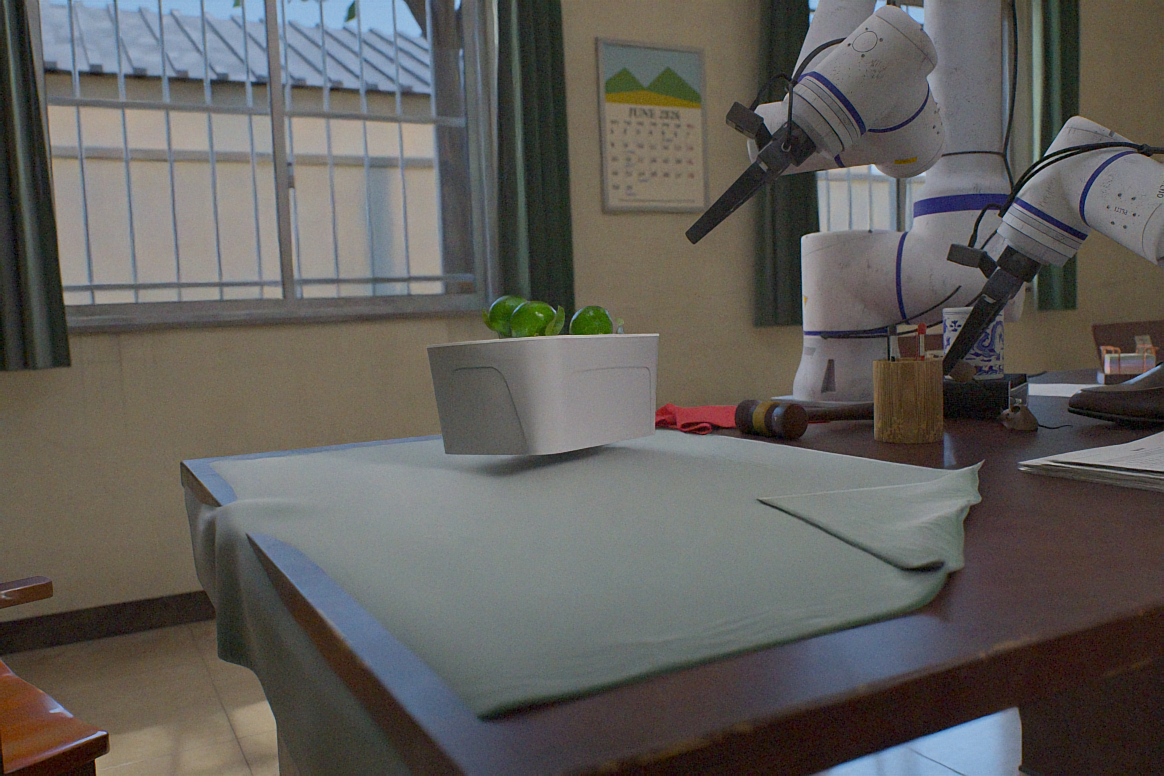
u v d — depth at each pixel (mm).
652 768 403
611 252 3748
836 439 1271
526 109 3418
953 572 640
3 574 2854
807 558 688
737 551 716
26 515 2874
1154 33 5236
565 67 3621
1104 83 5060
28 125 2774
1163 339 2811
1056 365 4987
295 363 3216
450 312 3437
